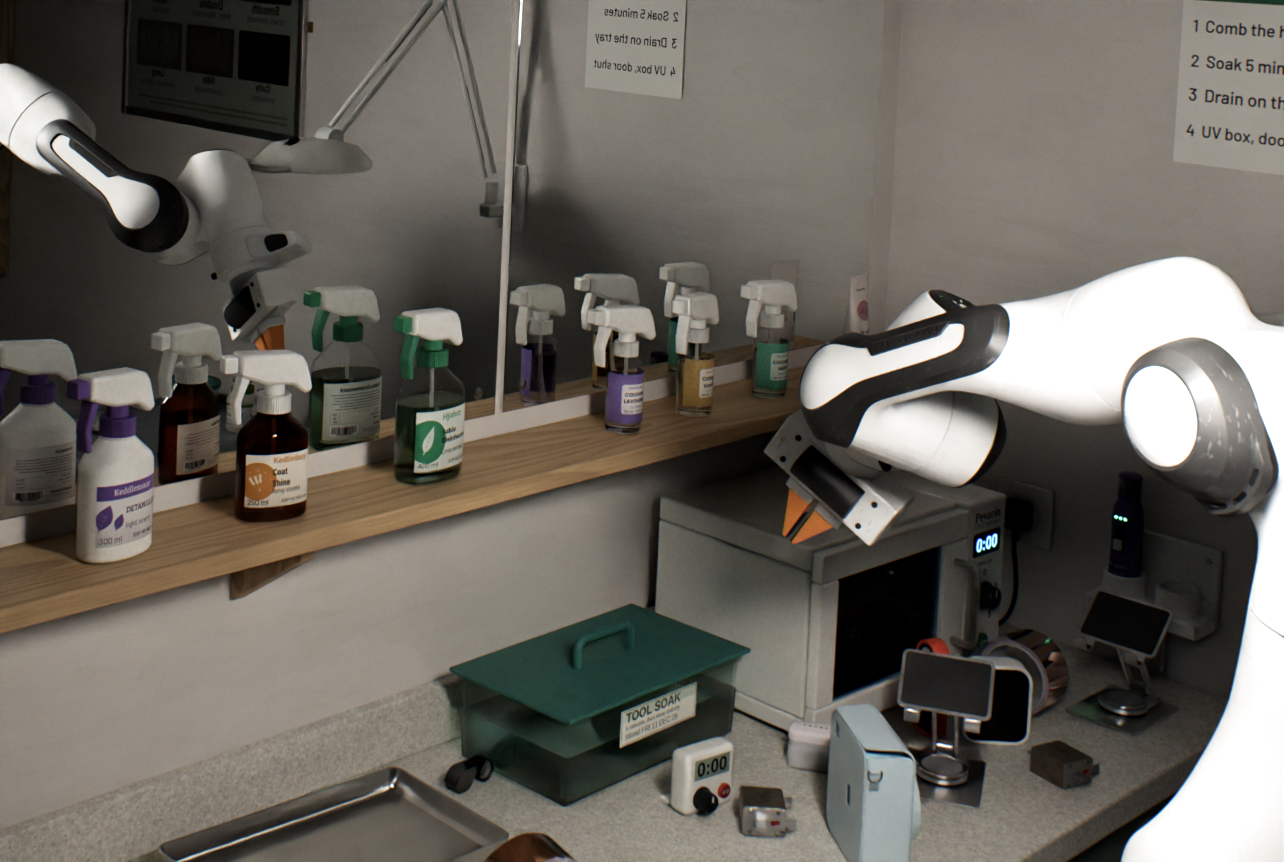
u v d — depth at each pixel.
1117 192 2.427
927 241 2.636
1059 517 2.494
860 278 2.514
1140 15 2.400
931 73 2.627
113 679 1.810
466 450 2.079
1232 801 1.239
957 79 2.597
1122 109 2.420
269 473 1.800
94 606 1.621
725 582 2.218
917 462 1.627
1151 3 2.389
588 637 2.077
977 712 2.016
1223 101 2.320
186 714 1.874
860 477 1.768
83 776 1.795
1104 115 2.438
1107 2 2.433
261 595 1.930
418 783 1.960
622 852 1.873
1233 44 2.310
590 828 1.920
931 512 2.280
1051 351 1.441
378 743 2.034
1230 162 2.315
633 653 2.119
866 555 2.164
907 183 2.659
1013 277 2.538
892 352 1.567
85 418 1.661
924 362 1.523
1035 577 2.521
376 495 1.905
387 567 2.050
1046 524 2.498
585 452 2.090
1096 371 1.403
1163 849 1.243
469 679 2.038
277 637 1.949
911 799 1.836
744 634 2.197
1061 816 1.988
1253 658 1.253
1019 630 2.281
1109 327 1.388
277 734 1.954
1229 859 1.221
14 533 1.722
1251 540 2.305
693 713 2.092
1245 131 2.300
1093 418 1.445
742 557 2.197
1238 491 1.241
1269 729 1.235
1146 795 2.081
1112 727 2.213
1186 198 2.359
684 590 2.267
